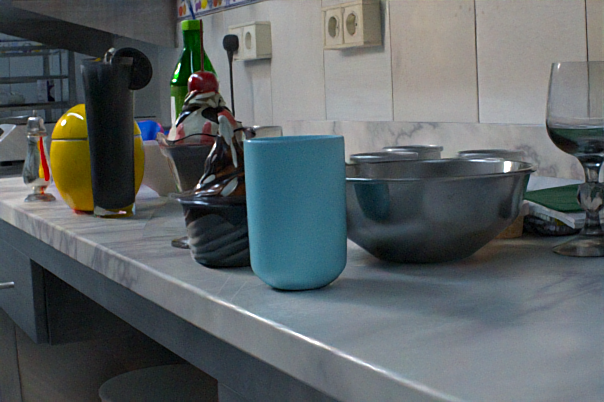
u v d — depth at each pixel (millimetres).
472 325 560
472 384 447
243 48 2272
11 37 4078
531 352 495
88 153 1178
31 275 1360
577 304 599
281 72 2190
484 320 571
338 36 1876
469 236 740
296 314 609
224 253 774
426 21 1678
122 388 1748
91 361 1989
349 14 1829
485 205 729
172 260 831
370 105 1864
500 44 1505
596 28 1315
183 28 1236
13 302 1512
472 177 711
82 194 1191
